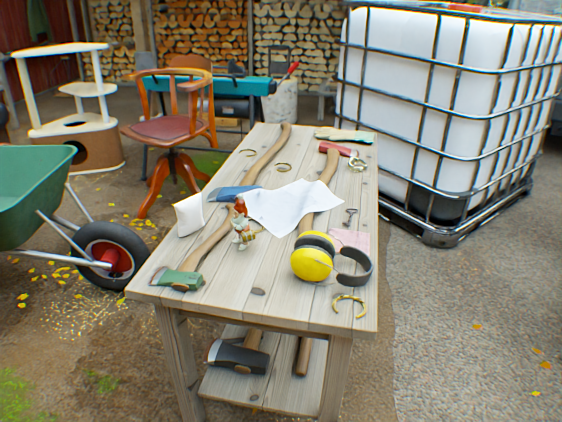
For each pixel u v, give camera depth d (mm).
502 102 1843
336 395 976
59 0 5036
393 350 1544
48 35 4856
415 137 2033
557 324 1637
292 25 4479
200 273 888
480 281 1898
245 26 4529
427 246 2150
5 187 1826
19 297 1744
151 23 4703
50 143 2707
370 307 836
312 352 1294
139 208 2341
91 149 2816
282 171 1401
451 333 1613
